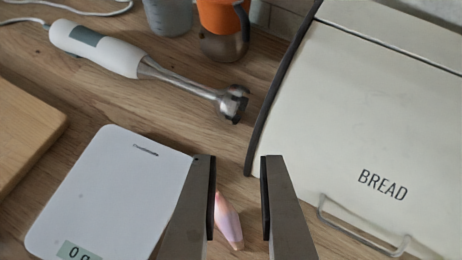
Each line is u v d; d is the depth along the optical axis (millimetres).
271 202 149
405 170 547
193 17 846
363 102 558
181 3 864
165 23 839
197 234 138
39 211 657
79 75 779
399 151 546
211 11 685
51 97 757
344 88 564
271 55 800
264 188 156
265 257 621
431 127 537
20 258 622
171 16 848
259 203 661
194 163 166
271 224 141
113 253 608
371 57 571
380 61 567
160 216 633
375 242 631
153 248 612
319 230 640
